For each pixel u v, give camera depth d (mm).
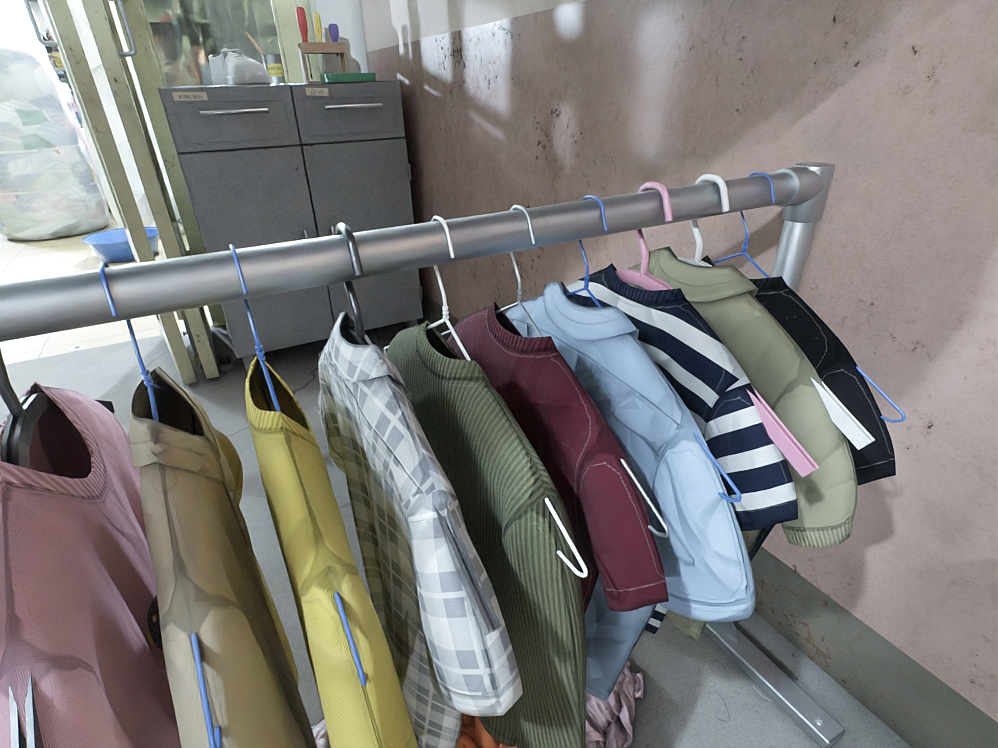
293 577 357
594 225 449
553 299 525
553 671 409
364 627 307
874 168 603
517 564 378
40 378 1824
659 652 878
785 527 514
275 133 1511
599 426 400
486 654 323
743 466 445
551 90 1069
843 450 459
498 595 419
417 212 1891
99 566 322
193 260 328
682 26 772
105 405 507
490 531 426
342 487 1271
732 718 784
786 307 542
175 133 1404
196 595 285
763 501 439
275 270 344
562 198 1127
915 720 729
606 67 923
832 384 511
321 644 301
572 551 378
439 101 1518
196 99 1395
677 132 827
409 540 377
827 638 821
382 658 313
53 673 253
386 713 305
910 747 744
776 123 688
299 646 908
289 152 1548
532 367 443
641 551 383
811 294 705
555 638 392
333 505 345
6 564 261
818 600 818
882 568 715
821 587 807
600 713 772
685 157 825
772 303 551
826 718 758
